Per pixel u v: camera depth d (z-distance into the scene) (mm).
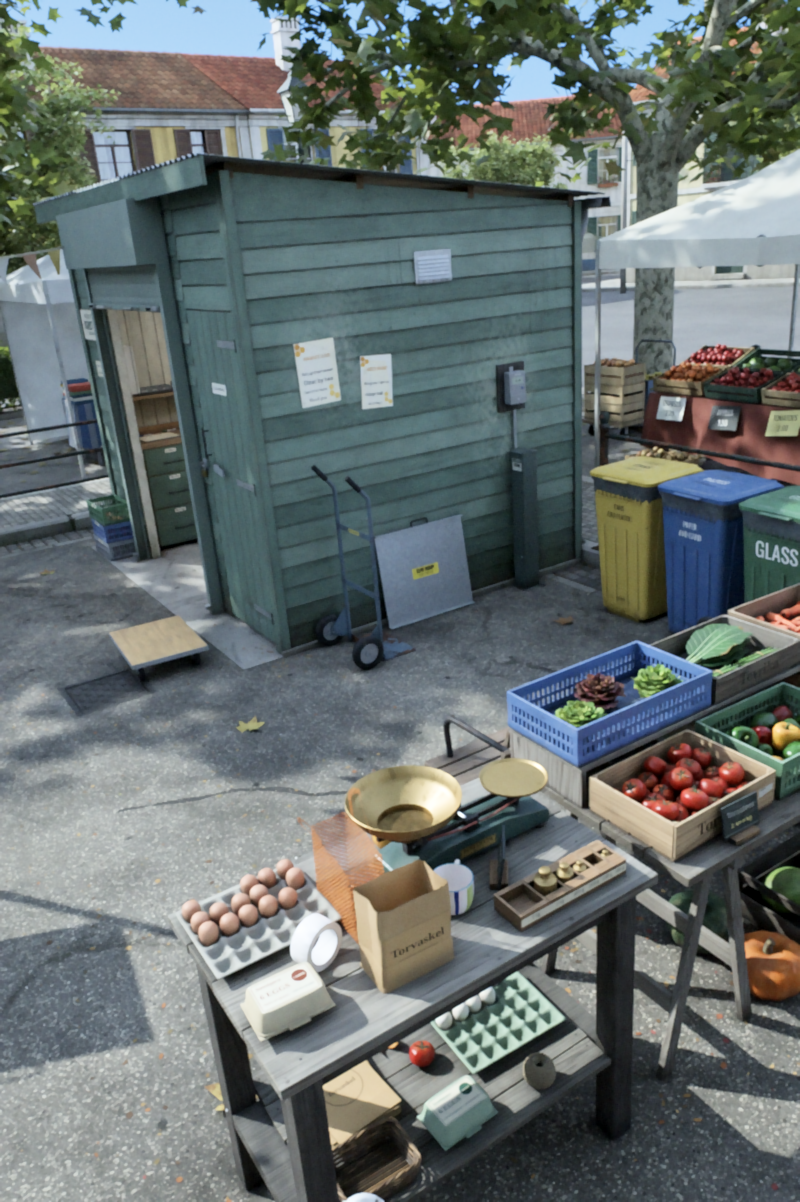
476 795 2524
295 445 5217
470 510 6044
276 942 2016
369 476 5543
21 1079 2790
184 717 4901
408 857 2194
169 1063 2805
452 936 2023
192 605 6449
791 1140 2431
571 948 3131
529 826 2337
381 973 1870
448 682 5063
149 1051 2853
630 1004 2321
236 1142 2342
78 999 3075
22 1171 2507
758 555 4697
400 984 1895
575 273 5961
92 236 5911
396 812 2234
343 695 5007
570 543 6644
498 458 6060
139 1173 2476
